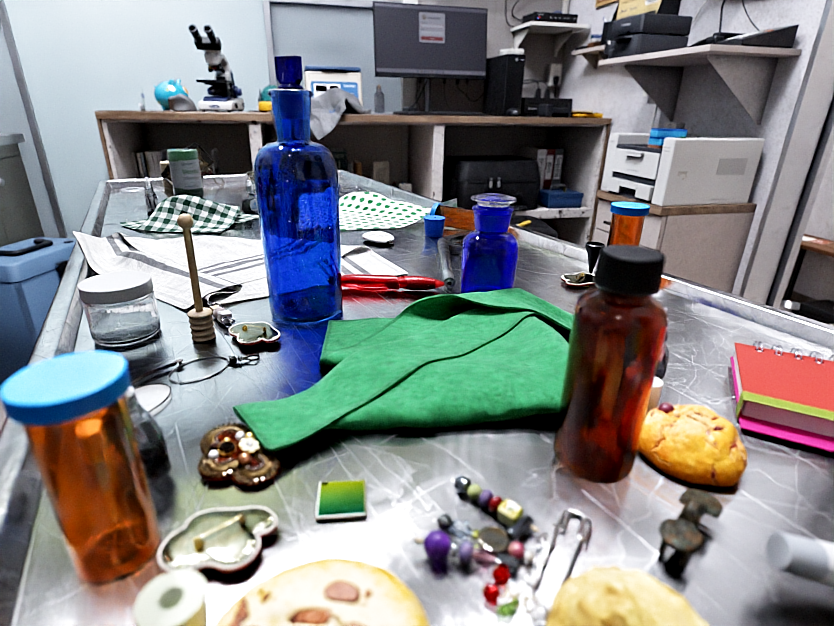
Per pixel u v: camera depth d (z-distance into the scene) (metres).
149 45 2.383
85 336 0.432
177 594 0.182
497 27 2.706
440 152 2.326
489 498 0.246
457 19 2.511
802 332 0.451
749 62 1.590
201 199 0.822
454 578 0.214
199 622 0.176
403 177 2.887
